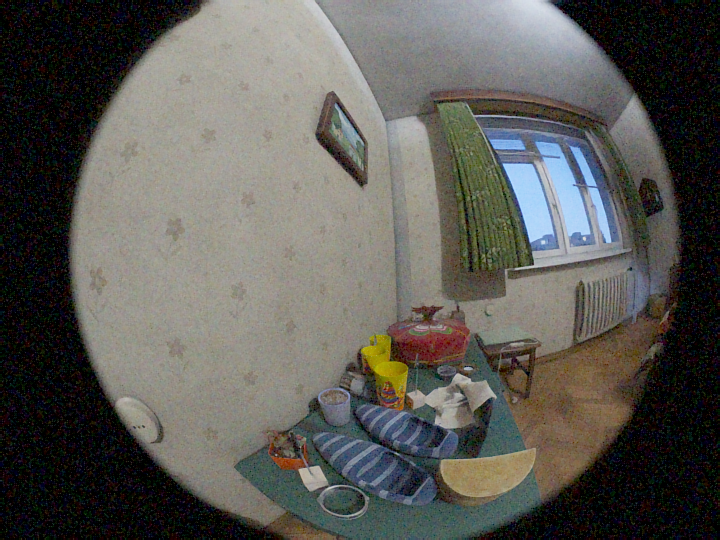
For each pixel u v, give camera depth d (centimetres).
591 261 73.8
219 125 18.2
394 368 38.5
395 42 67.6
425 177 141.2
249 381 21.6
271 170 33.0
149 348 6.6
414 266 134.5
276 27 16.6
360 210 80.9
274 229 34.5
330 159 57.5
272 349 29.3
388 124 163.9
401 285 135.9
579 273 79.5
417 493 5.7
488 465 6.5
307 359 38.5
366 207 88.5
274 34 18.1
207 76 10.2
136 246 7.6
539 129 98.4
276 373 28.3
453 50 66.5
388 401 30.8
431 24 44.9
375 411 26.9
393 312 122.4
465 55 68.2
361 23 48.6
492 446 12.7
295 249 40.6
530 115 104.8
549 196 100.2
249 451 12.2
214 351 17.4
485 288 112.9
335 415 25.1
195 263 17.4
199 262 18.1
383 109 147.4
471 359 53.3
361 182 82.1
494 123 121.7
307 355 38.9
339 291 58.2
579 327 67.5
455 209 128.9
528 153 105.3
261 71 22.1
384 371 38.2
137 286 7.3
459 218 107.8
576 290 79.0
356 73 87.8
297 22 22.6
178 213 14.4
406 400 34.3
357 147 76.4
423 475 9.6
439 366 50.8
